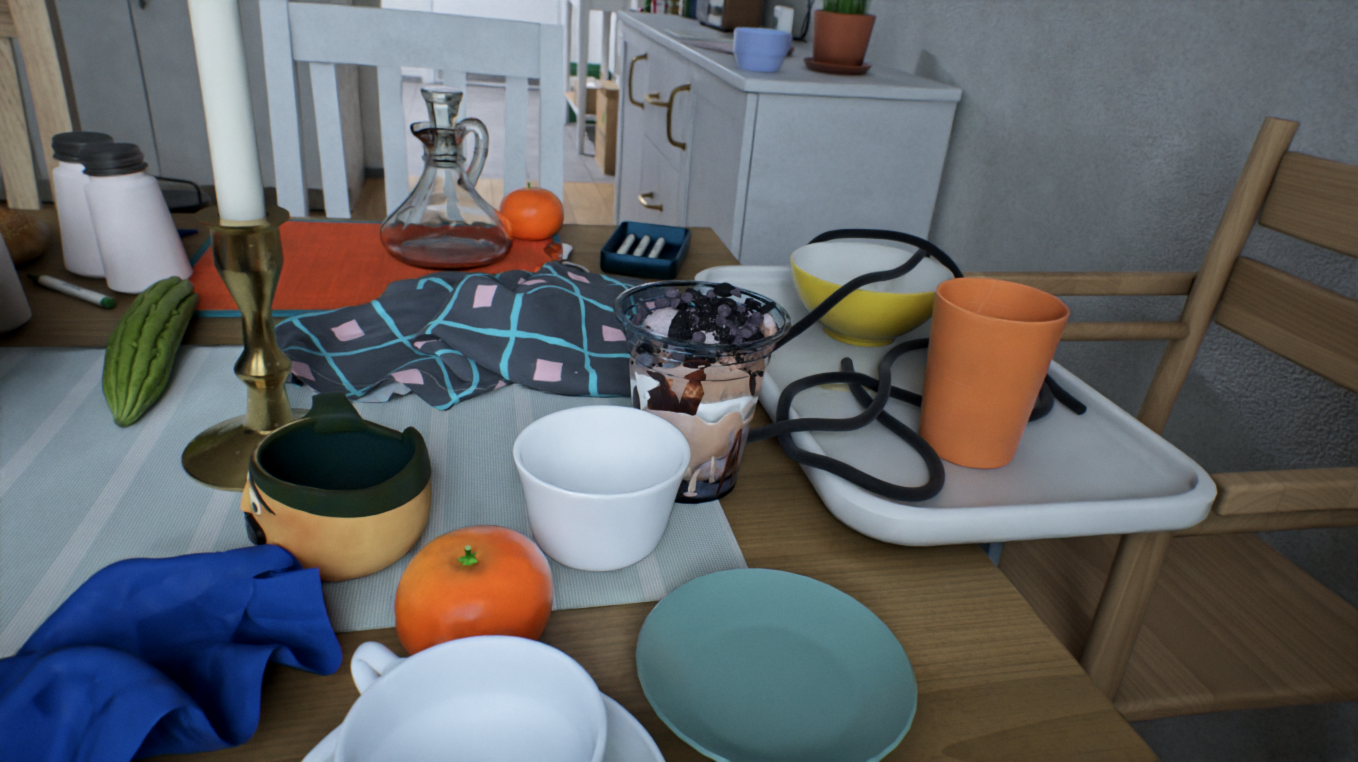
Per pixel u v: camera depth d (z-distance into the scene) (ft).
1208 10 3.591
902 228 5.562
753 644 1.306
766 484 1.726
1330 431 3.121
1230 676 2.157
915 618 1.412
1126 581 1.894
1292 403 3.254
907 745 1.184
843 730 1.178
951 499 1.648
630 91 7.863
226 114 1.407
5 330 2.024
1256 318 2.753
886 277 2.174
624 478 1.559
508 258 2.782
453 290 2.097
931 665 1.321
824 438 1.815
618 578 1.426
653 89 7.521
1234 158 3.474
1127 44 4.015
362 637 1.276
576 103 16.018
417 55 4.277
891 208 5.485
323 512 1.248
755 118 5.064
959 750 1.185
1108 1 4.130
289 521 1.253
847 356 2.213
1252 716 3.463
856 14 5.424
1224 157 3.519
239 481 1.567
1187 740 3.769
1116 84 4.082
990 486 1.704
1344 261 3.064
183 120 10.242
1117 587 1.911
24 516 1.463
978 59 5.155
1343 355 2.495
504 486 1.639
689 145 6.377
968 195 5.261
